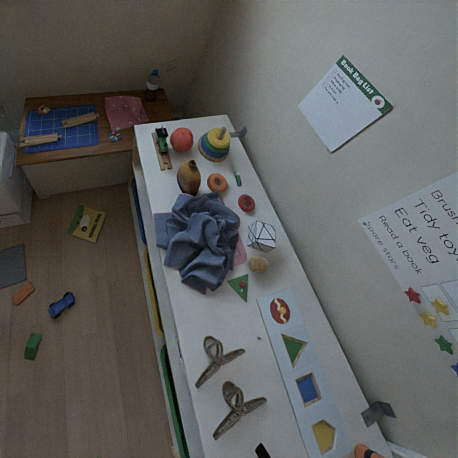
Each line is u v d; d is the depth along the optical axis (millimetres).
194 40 1219
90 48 1098
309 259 686
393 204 472
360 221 539
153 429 753
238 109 1007
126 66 1229
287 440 431
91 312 961
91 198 1283
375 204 511
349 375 516
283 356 523
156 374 860
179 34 1168
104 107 1203
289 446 425
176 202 730
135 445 719
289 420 453
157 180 791
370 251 520
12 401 741
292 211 747
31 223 1150
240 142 951
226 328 555
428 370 402
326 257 631
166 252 638
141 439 731
